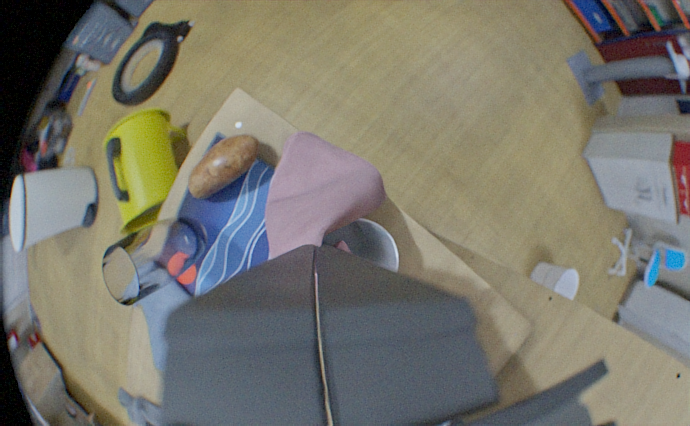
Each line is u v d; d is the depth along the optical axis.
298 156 0.271
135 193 0.513
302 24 0.792
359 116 1.038
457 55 1.055
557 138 1.388
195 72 0.697
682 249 1.375
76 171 0.416
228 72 0.768
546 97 1.277
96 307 0.752
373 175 0.261
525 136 1.312
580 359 0.384
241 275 0.051
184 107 0.743
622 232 1.960
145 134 0.497
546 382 0.416
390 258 0.245
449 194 1.278
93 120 0.451
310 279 0.051
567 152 1.446
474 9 0.968
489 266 0.760
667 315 1.671
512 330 0.482
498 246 1.466
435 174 1.225
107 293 0.785
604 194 1.601
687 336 1.322
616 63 0.955
